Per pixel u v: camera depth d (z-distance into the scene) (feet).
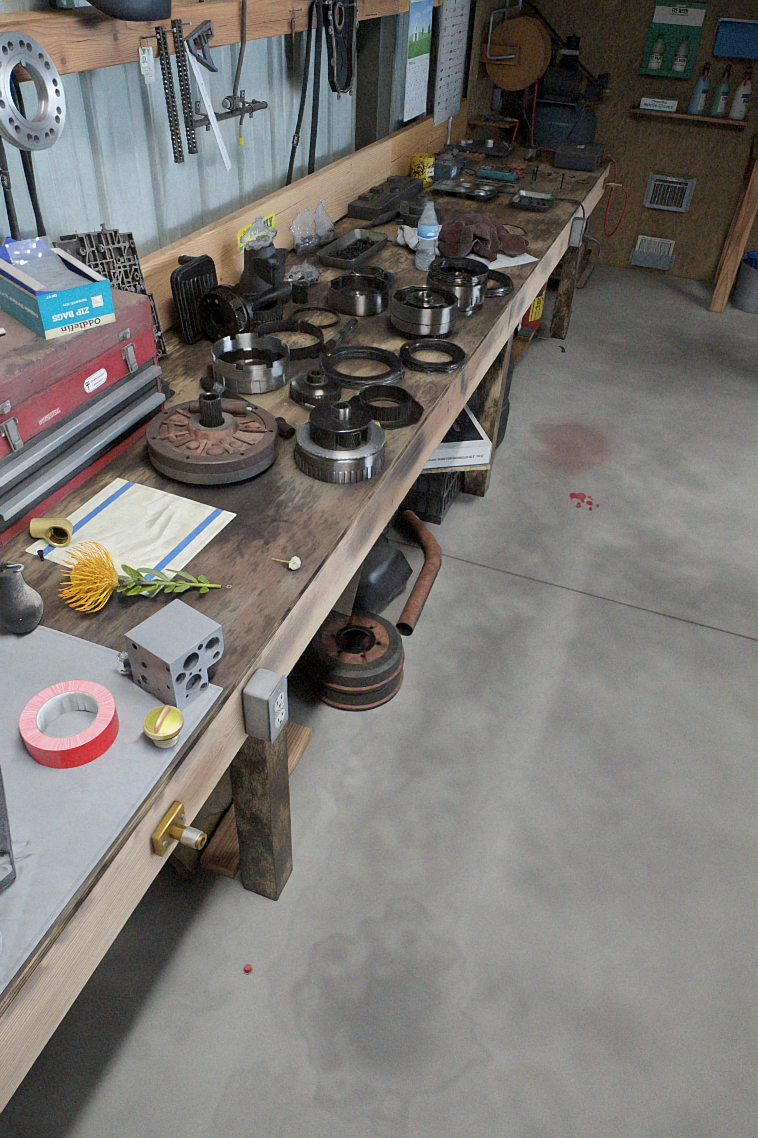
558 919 6.040
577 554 9.609
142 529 4.645
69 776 3.306
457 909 6.063
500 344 7.959
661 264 17.536
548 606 8.842
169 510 4.804
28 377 4.291
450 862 6.365
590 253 17.614
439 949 5.819
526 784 6.982
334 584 4.839
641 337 14.935
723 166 16.182
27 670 3.751
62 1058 5.154
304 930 5.881
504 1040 5.363
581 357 14.097
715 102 15.317
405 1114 5.002
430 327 6.782
